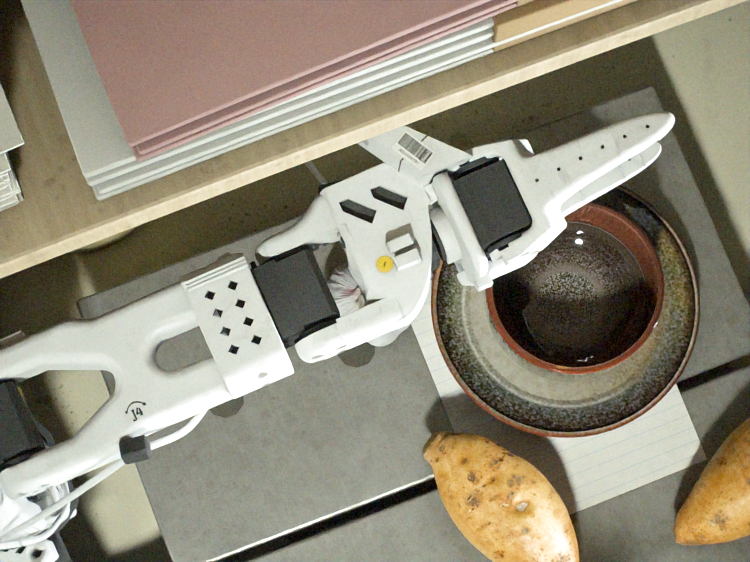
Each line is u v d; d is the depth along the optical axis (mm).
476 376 1063
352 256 790
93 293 1140
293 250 793
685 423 1071
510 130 1156
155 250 1145
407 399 1076
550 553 1014
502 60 686
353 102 680
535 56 686
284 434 1073
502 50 686
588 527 1061
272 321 782
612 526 1061
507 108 1159
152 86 633
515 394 1062
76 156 651
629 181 1098
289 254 792
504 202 775
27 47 689
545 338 1062
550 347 1060
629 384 1063
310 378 1079
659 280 1016
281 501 1066
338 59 635
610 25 688
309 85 649
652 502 1063
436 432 1047
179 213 1149
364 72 657
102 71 634
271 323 782
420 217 789
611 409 1058
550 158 765
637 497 1064
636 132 755
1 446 781
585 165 760
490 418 1073
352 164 1153
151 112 631
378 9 637
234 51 635
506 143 771
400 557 1059
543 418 1058
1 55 688
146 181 676
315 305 786
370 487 1067
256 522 1064
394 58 655
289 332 784
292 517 1064
